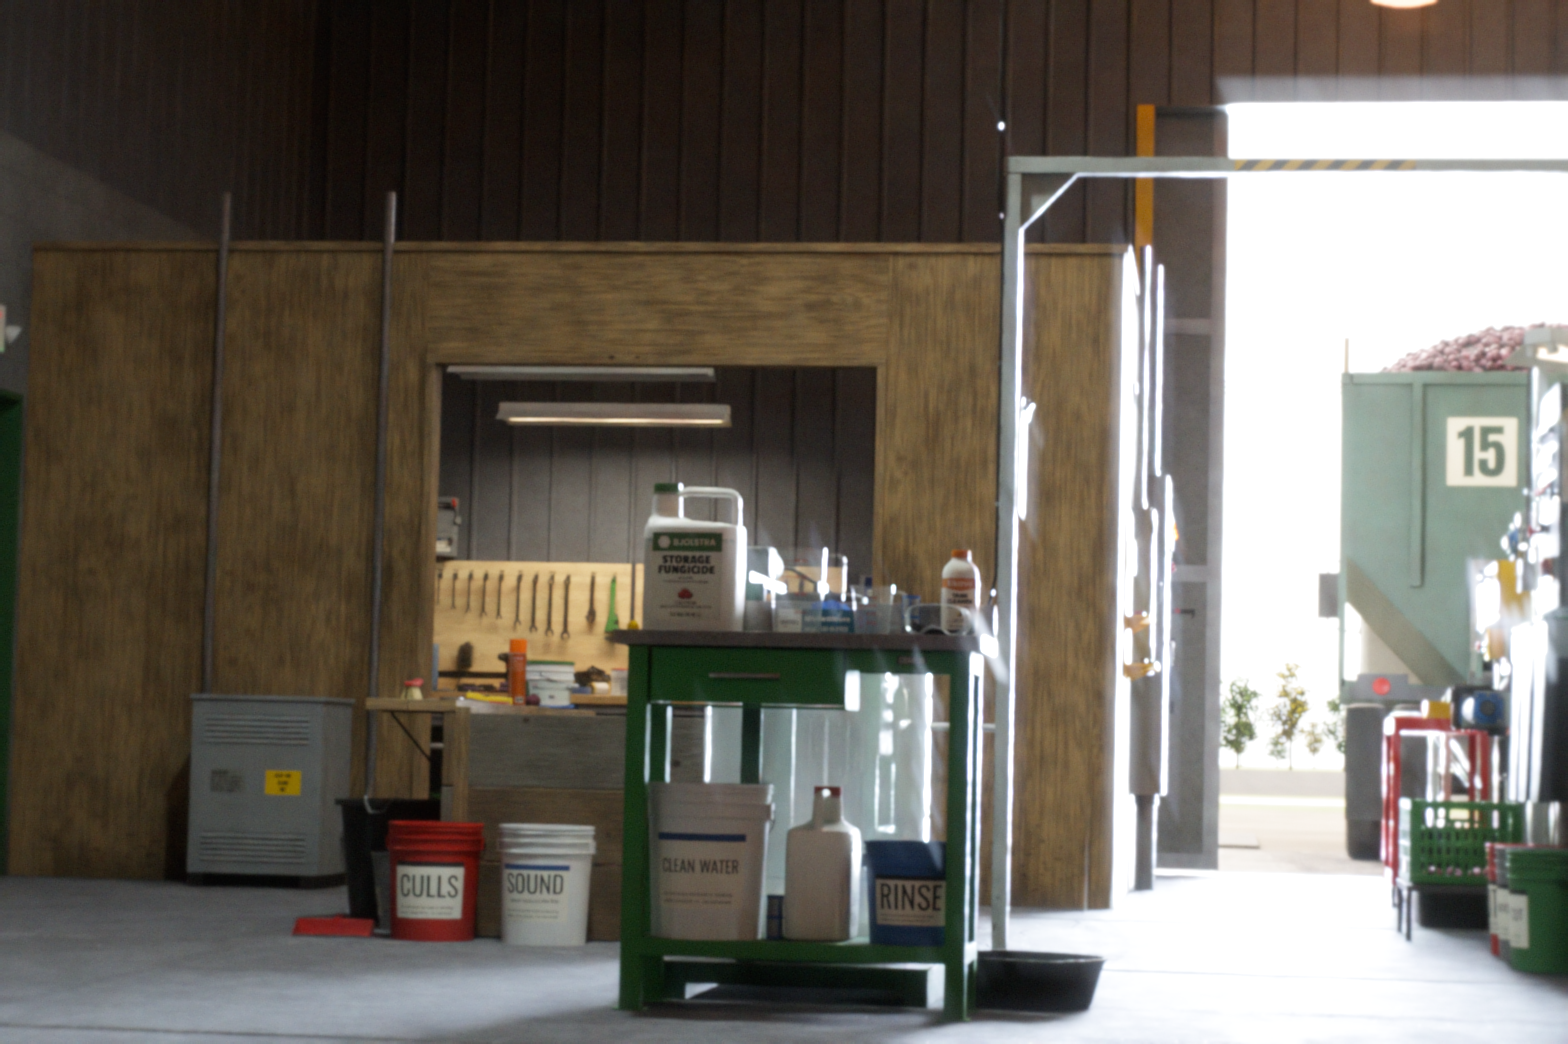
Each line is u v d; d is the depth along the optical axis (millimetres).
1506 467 20379
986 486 13777
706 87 18493
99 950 9392
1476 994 9018
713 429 18328
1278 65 18061
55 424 14356
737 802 7740
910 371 13857
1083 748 13642
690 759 10430
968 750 7658
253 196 17705
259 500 14205
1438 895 12661
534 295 14104
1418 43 17965
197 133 16735
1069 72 18217
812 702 7716
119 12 15526
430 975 8710
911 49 18349
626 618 18293
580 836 10187
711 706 7840
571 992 8230
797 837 7783
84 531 14303
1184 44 18141
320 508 14165
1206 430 18189
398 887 10233
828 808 7931
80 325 14374
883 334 13885
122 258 14370
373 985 8301
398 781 14030
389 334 14137
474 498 18486
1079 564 13700
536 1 18666
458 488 18519
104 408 14331
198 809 13626
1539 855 10035
